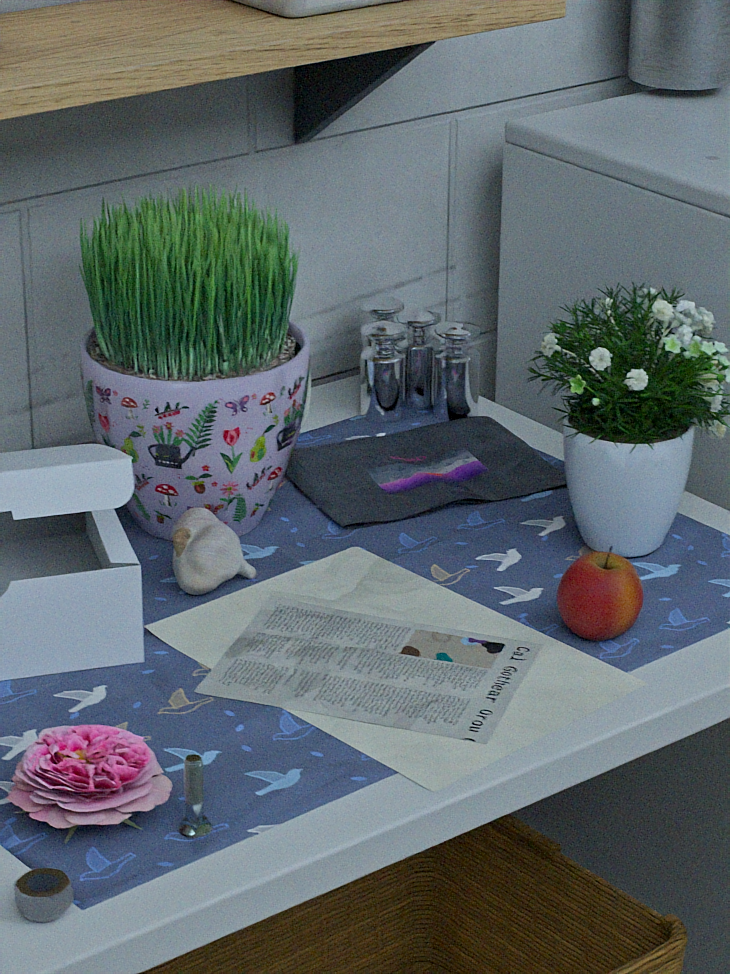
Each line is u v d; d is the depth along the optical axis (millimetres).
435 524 1863
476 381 2048
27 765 1453
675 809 2154
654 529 1789
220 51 1702
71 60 1673
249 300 1723
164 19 1791
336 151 2063
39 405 1956
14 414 1943
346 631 1693
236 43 1722
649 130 2074
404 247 2150
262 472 1795
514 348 2172
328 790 1498
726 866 2116
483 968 2164
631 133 2065
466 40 2114
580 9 2188
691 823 2140
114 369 1763
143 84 1669
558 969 2080
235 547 1741
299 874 1424
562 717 1585
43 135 1871
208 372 1741
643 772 2177
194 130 1961
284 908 1426
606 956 2026
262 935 2078
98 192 1922
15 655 1620
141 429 1755
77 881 1402
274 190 2035
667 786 2155
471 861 2145
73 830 1449
